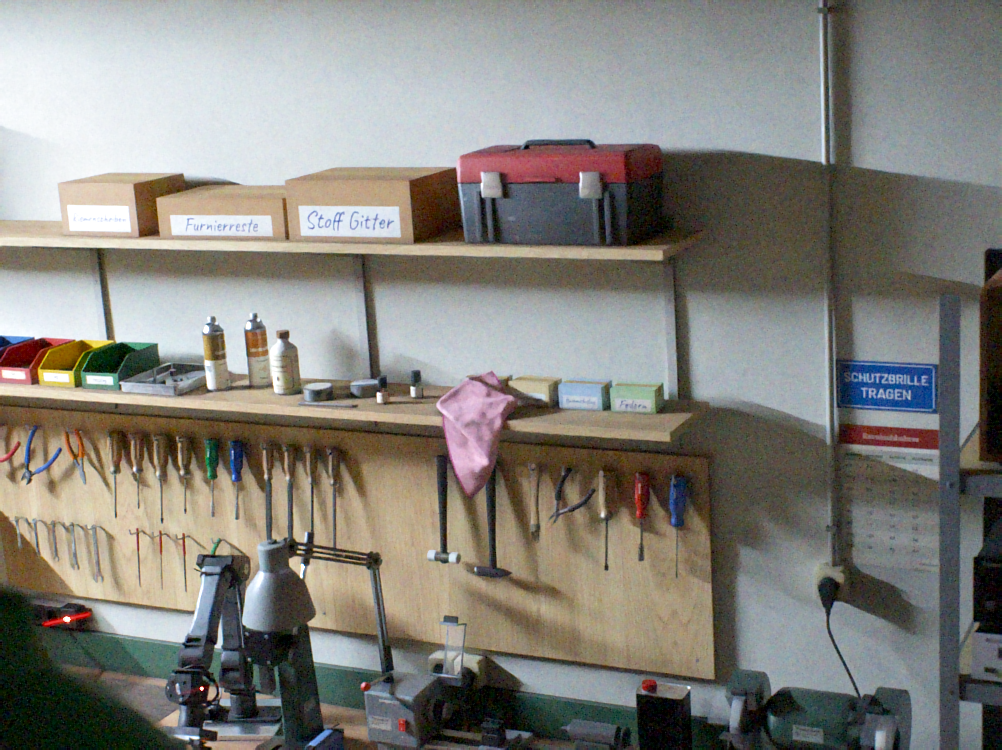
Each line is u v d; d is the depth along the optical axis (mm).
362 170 3636
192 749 1162
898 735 3253
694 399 3521
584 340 3596
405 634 3946
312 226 3544
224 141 3862
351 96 3695
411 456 3823
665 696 3588
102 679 4319
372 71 3659
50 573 4375
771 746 3636
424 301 3739
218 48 3810
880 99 3214
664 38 3365
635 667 3707
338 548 3653
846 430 3394
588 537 3680
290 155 3797
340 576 3986
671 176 3427
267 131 3807
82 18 3948
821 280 3346
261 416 4001
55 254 4148
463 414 3466
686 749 3612
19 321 4248
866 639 3485
